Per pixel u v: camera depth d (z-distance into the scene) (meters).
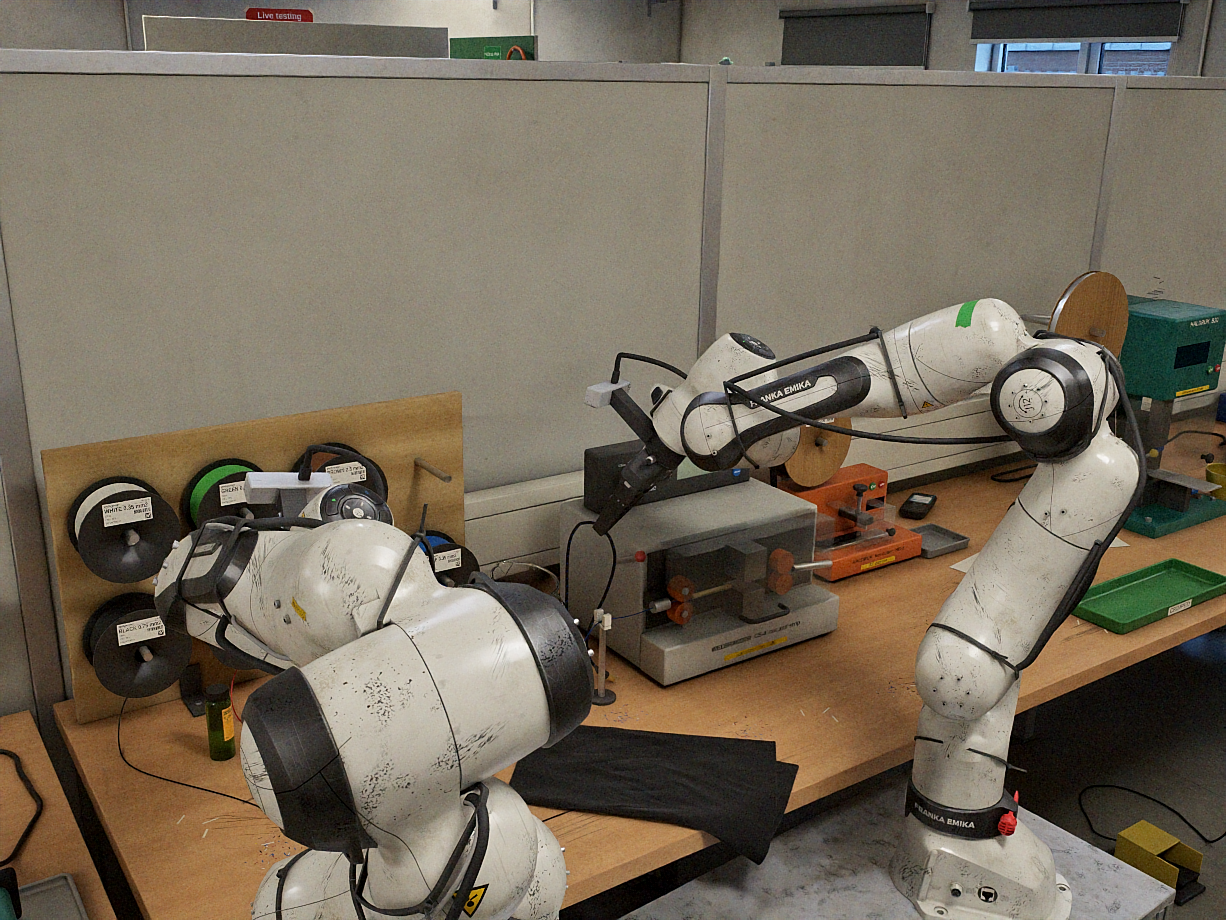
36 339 1.597
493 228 1.941
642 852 1.418
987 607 1.346
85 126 1.563
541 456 2.114
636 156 2.060
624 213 2.077
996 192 2.616
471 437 2.022
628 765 1.590
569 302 2.062
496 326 1.992
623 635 1.857
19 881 1.348
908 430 2.579
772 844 1.602
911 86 2.386
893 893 1.510
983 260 2.651
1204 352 2.436
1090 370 1.261
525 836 0.741
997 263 2.681
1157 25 5.918
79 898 1.304
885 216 2.441
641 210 2.096
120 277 1.636
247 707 0.688
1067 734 3.321
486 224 1.931
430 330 1.925
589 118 1.987
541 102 1.929
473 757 0.700
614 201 2.059
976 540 2.398
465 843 0.711
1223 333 2.459
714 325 2.255
